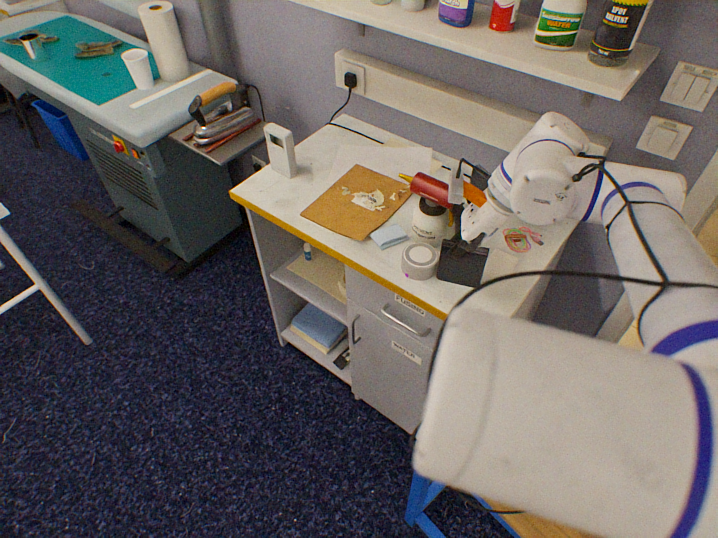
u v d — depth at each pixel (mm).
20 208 2673
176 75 1736
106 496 1670
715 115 1011
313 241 1274
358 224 1293
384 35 1391
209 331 2115
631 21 872
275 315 1888
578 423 265
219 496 1663
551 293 1599
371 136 1579
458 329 301
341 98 1653
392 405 1654
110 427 1832
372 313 1349
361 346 1520
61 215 2632
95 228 2560
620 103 1109
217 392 1920
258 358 2021
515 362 284
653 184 709
